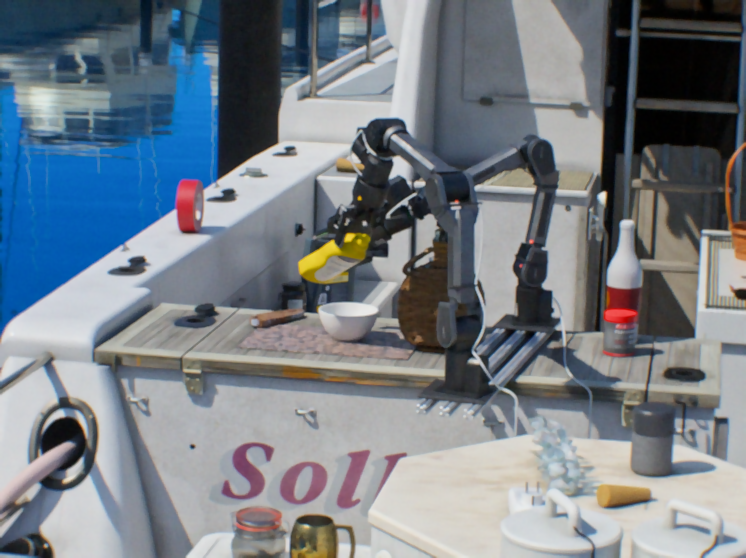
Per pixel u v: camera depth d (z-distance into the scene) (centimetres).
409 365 396.6
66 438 414.8
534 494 305.4
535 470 338.2
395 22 687.0
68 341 406.4
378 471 397.0
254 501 403.8
